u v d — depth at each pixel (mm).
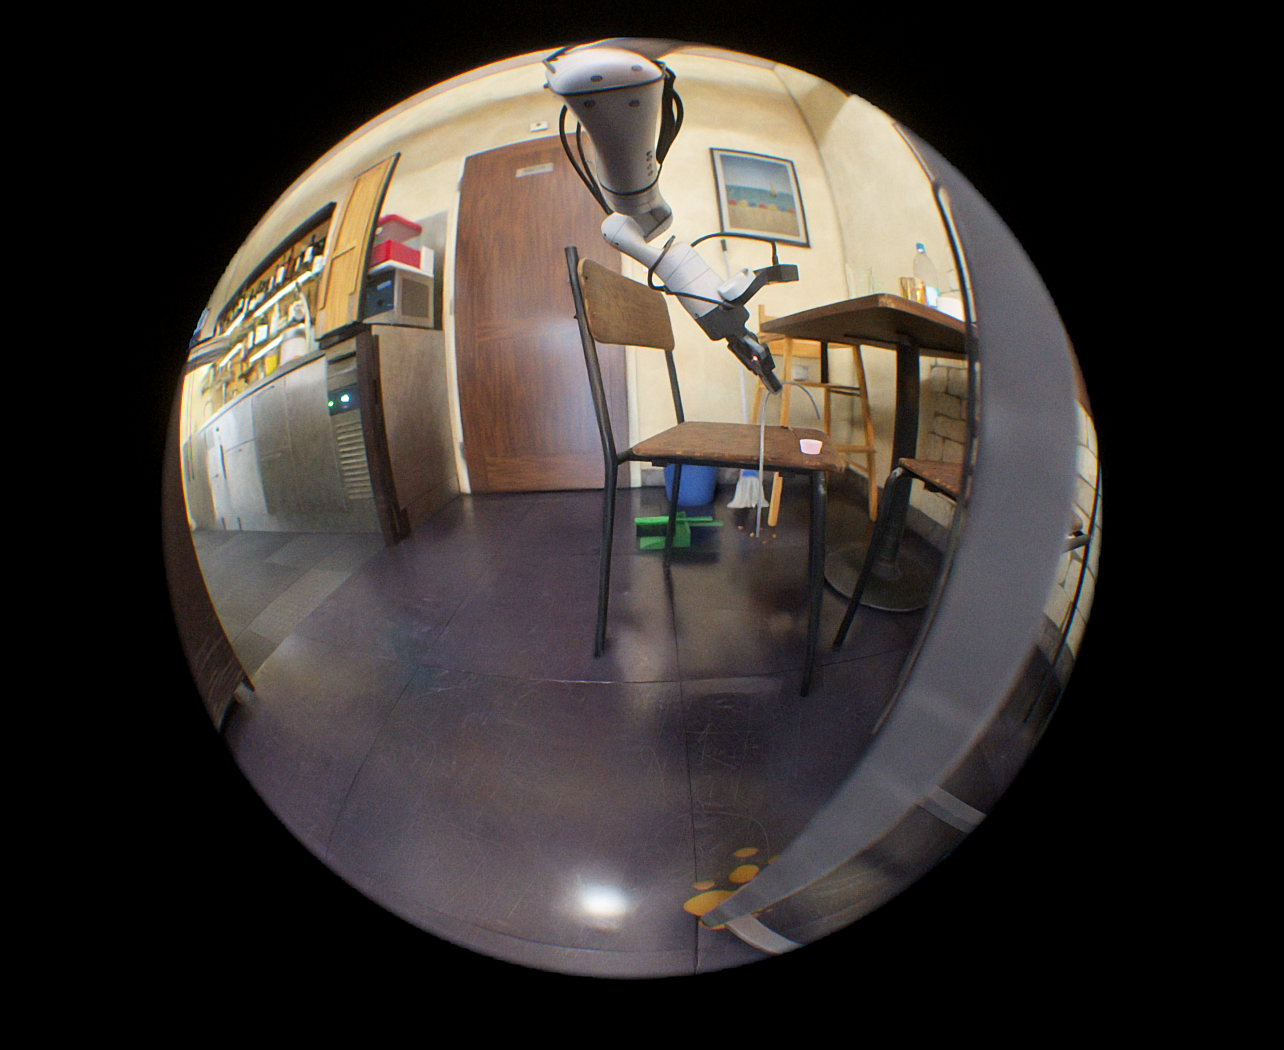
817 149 1248
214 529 1646
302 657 698
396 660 770
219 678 320
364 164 1197
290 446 1343
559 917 250
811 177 1358
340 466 1374
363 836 293
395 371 1363
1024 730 280
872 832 67
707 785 495
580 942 200
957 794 282
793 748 539
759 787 474
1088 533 209
